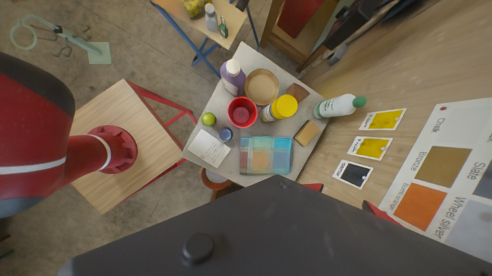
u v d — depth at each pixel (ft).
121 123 1.715
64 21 3.688
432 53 1.123
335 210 0.183
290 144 1.819
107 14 3.816
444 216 0.678
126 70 4.041
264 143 1.789
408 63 1.287
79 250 4.401
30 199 0.765
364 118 1.457
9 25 3.513
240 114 1.718
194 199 4.749
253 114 1.571
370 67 1.758
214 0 1.921
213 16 1.714
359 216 0.180
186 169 4.601
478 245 0.556
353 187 1.201
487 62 0.793
